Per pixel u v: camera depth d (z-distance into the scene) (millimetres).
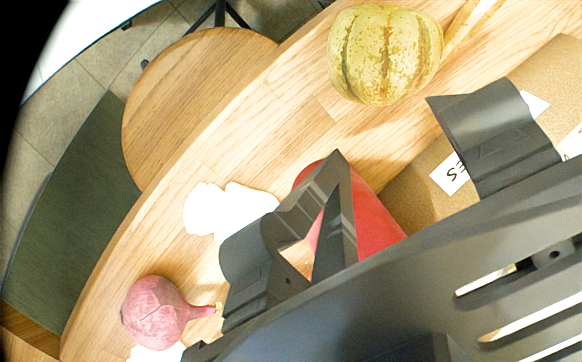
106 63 643
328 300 62
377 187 425
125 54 673
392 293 64
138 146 410
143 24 659
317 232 305
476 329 75
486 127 89
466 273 64
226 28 403
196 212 303
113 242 278
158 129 419
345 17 244
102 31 226
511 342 81
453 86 397
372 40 244
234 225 336
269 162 332
